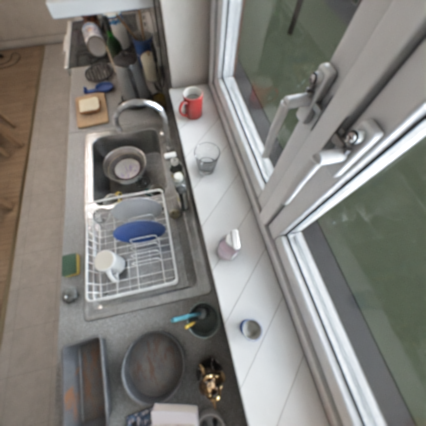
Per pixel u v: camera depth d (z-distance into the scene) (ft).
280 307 1.886
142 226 2.394
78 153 3.430
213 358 2.141
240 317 1.856
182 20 2.404
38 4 8.735
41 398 4.507
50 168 6.987
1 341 4.944
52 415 4.391
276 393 1.636
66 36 4.818
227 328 1.822
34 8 8.814
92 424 1.970
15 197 6.545
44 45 9.889
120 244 2.807
